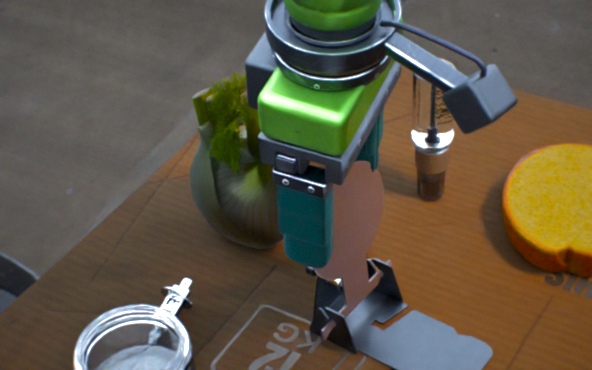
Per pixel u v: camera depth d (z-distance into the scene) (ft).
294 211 1.999
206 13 9.282
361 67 1.782
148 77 8.574
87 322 2.454
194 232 2.668
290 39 1.798
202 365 2.336
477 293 2.455
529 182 2.607
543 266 2.478
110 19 9.290
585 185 2.586
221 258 2.591
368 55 1.770
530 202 2.552
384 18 1.827
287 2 1.772
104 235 2.678
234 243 2.629
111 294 2.518
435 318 2.403
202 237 2.652
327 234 2.031
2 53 8.960
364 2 1.735
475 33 8.796
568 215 2.510
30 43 9.058
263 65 1.919
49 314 2.479
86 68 8.722
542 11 8.991
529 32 8.759
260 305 2.464
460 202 2.698
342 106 1.802
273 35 1.792
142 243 2.647
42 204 7.440
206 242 2.637
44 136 8.044
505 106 1.739
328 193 1.935
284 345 2.367
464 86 1.723
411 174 2.793
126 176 7.625
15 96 8.468
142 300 2.497
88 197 7.471
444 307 2.427
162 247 2.632
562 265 2.458
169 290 2.421
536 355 2.306
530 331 2.359
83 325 2.447
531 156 2.681
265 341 2.379
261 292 2.495
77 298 2.514
